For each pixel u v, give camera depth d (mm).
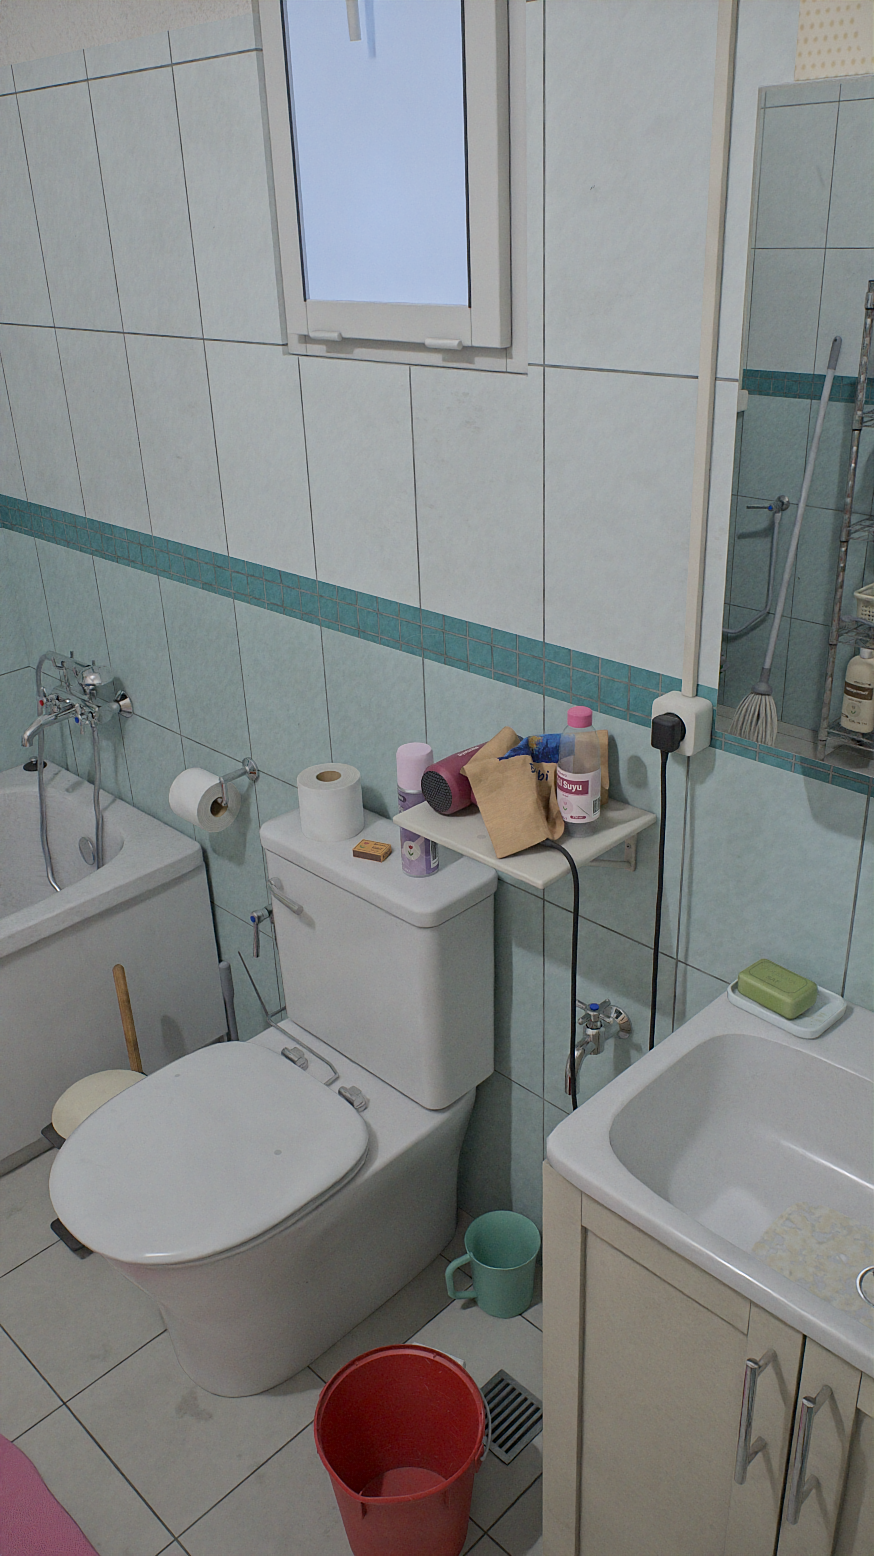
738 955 1656
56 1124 2253
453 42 1481
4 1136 2469
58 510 2610
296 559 2066
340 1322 2107
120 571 2508
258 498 2085
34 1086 2486
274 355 1928
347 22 1588
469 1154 2305
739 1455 1207
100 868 2543
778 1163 1480
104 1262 2310
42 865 2966
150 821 2726
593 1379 1444
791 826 1521
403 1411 1869
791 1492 1169
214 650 2351
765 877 1578
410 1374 1844
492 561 1738
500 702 1824
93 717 2623
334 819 2013
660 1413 1370
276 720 2278
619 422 1502
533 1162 2164
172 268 2041
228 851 2580
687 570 1504
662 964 1766
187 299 2040
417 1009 1930
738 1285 1172
